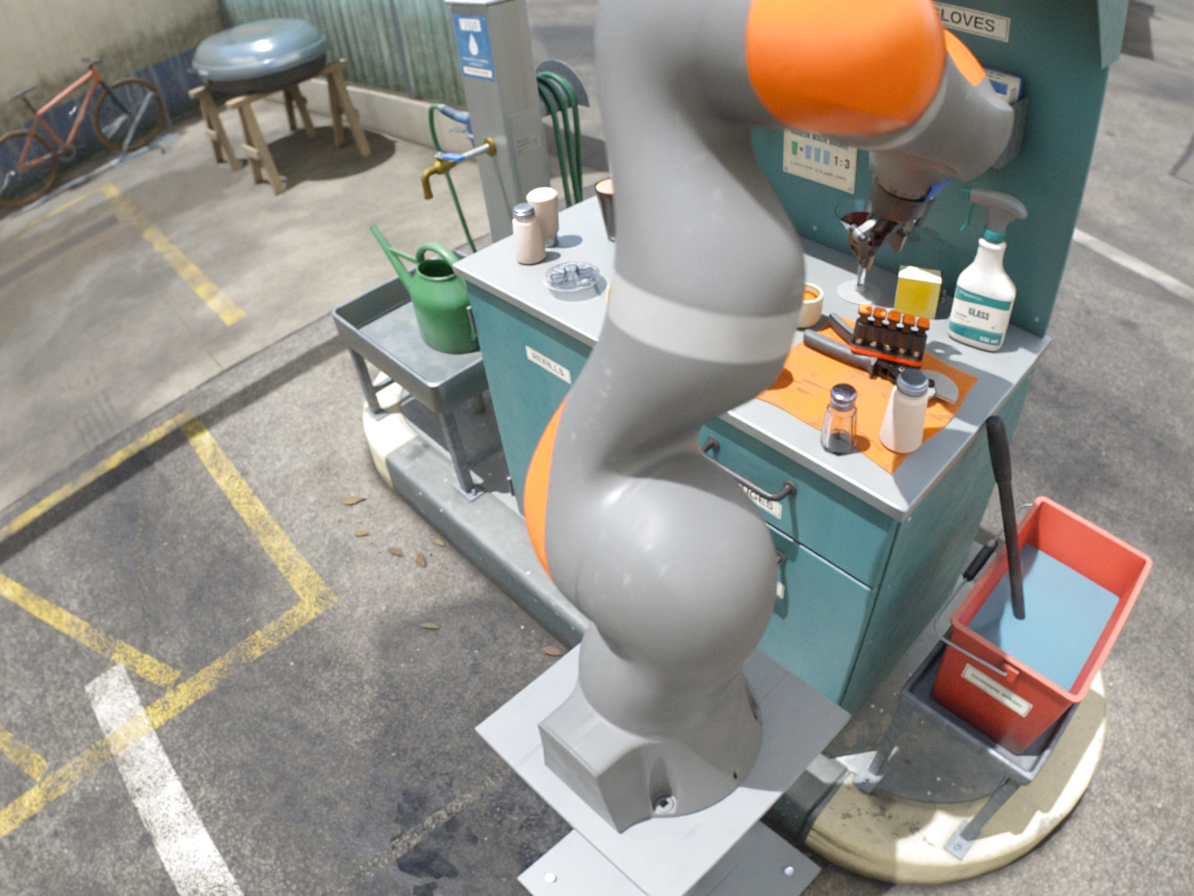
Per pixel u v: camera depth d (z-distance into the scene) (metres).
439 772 1.642
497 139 1.852
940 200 1.125
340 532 2.214
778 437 1.001
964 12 0.909
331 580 2.081
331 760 1.674
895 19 0.362
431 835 1.527
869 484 0.925
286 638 1.943
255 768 1.660
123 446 2.626
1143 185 3.611
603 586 0.589
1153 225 3.252
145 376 2.962
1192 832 1.278
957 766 1.380
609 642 0.740
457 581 2.047
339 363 2.857
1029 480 2.111
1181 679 1.561
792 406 1.041
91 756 1.678
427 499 2.099
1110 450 2.162
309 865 1.479
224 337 3.106
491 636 1.909
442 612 1.975
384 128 4.808
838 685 1.226
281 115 5.644
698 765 0.783
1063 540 1.159
